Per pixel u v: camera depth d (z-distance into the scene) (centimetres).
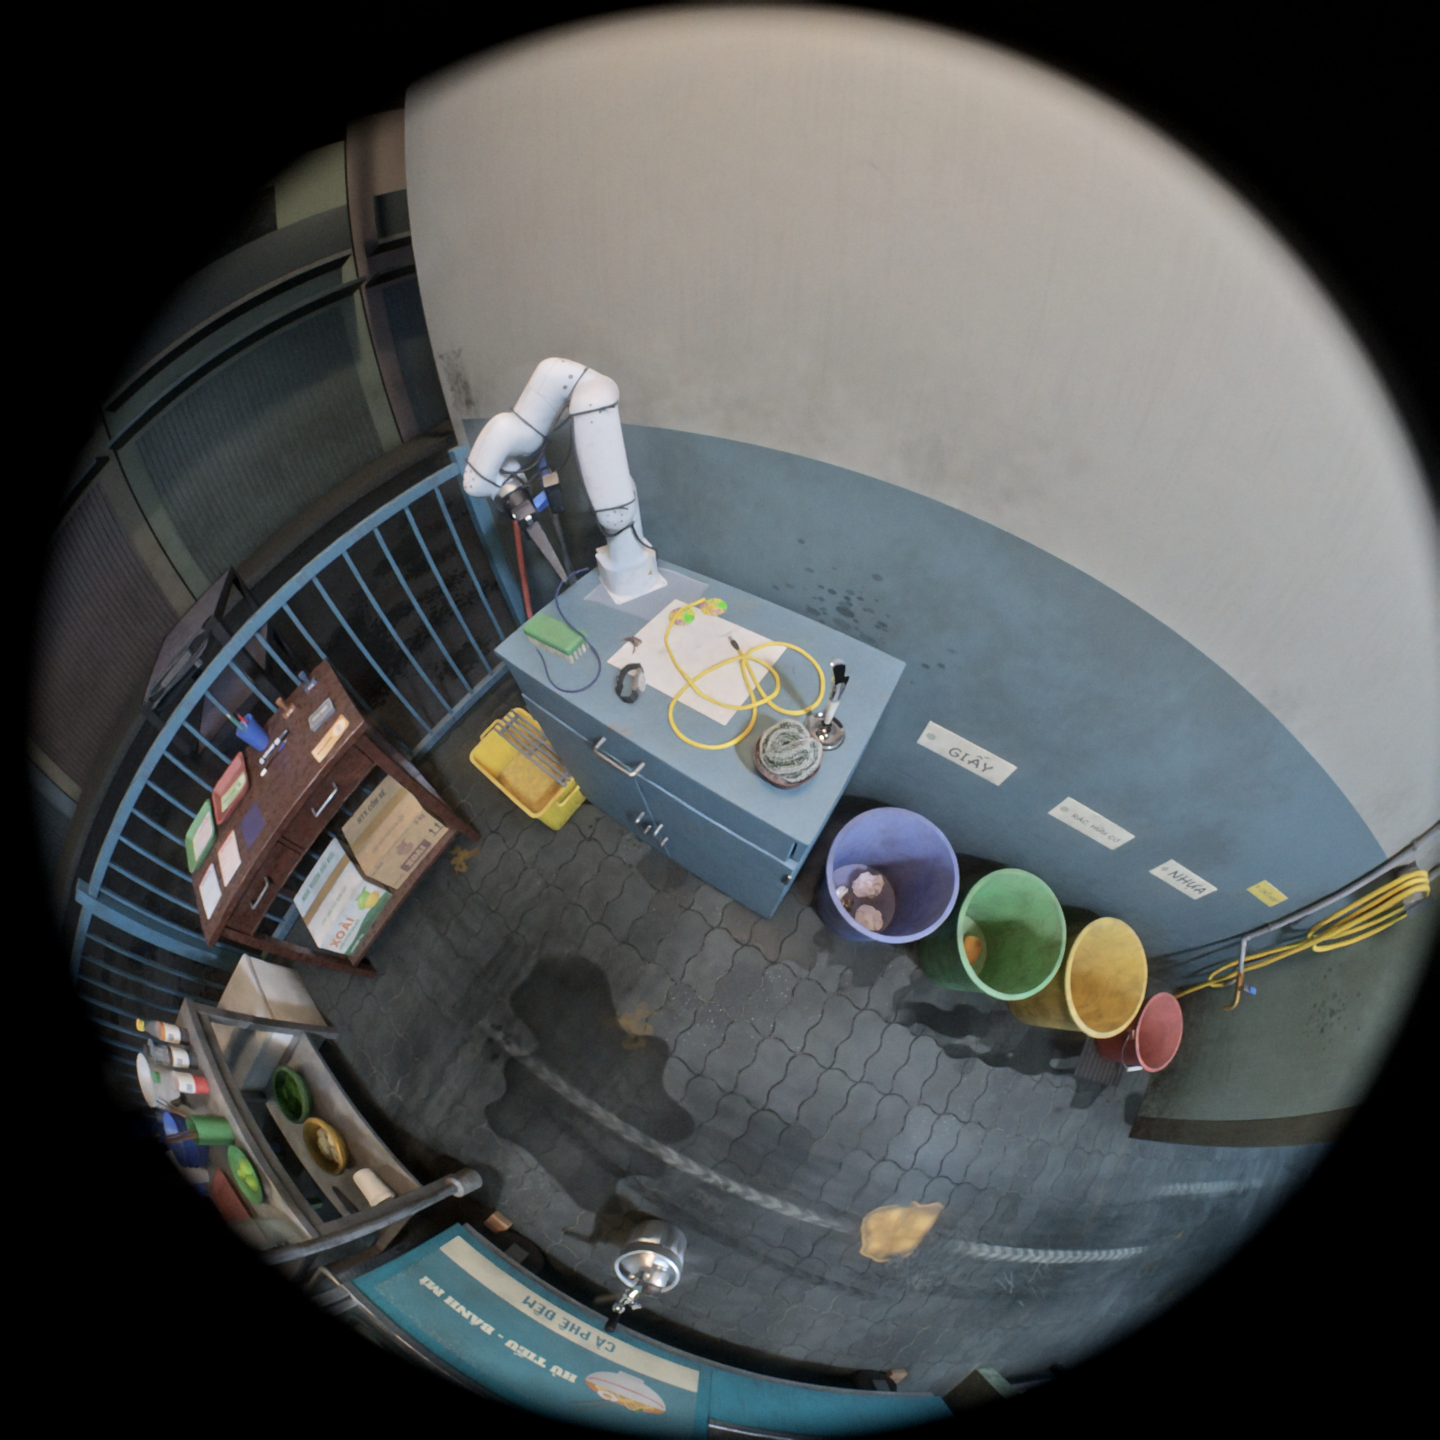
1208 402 22.0
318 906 91.0
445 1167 69.0
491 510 131.2
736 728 74.0
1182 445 28.8
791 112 16.1
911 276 33.9
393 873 112.2
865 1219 71.5
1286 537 23.3
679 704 76.5
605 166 28.6
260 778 68.7
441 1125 79.2
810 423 60.0
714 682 79.5
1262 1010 50.4
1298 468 16.2
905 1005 116.8
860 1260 60.5
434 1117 80.4
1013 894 111.1
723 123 19.5
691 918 133.8
